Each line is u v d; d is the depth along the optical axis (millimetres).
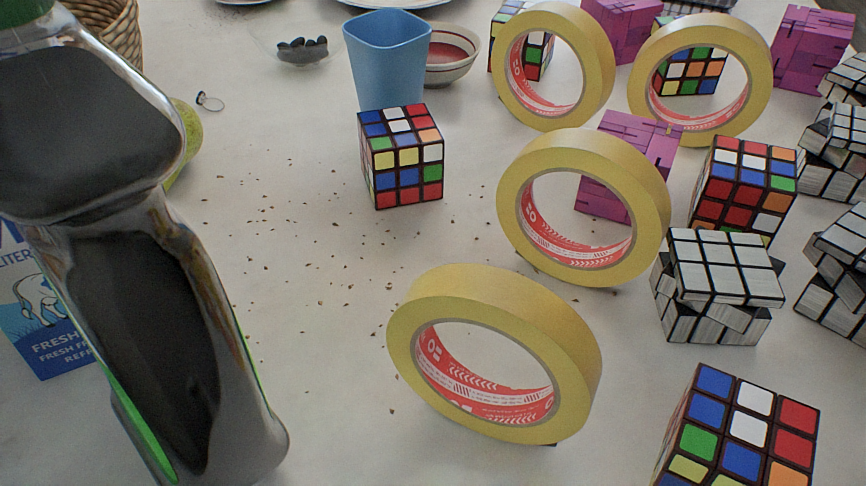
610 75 522
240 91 632
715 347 404
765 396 312
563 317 289
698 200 457
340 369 390
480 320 292
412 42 497
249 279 445
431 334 349
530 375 388
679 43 507
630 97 551
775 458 289
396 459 347
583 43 506
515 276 294
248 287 440
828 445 356
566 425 316
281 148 562
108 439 356
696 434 296
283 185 523
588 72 517
